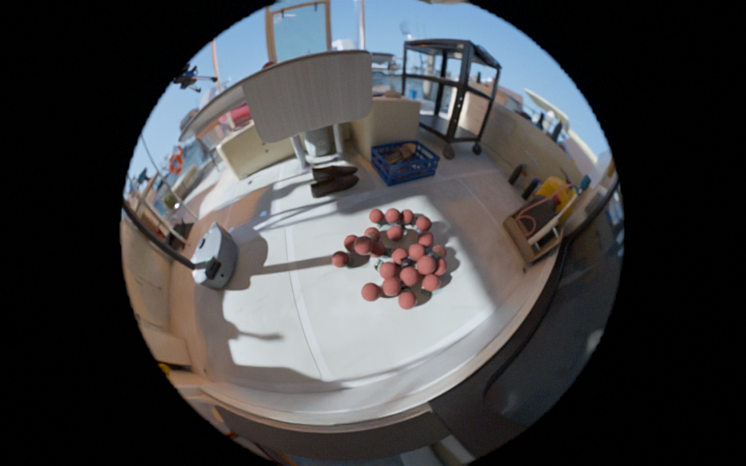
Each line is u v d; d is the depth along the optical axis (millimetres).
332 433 106
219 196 915
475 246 636
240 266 579
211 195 952
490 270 566
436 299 521
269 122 307
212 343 306
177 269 482
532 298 287
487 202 799
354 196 803
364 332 465
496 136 959
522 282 475
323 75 249
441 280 561
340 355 413
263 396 200
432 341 433
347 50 200
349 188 830
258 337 409
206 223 745
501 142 940
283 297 521
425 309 504
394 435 106
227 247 522
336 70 247
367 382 353
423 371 319
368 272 588
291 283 557
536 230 500
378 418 154
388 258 618
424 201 782
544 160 553
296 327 460
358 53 219
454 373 233
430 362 363
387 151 899
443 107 2447
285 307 499
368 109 408
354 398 252
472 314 471
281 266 593
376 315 499
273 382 298
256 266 586
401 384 284
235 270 564
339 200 790
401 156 840
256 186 911
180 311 307
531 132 546
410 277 489
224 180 1064
